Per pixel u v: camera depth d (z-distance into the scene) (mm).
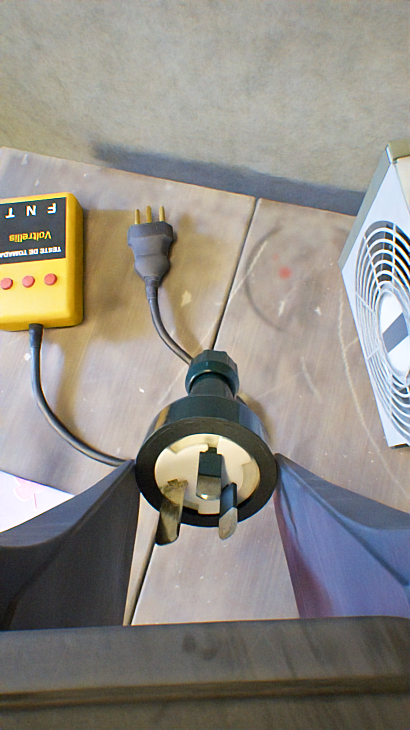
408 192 212
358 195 403
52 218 342
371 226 261
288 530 126
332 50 284
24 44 352
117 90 368
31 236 340
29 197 350
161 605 293
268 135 366
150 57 328
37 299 327
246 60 308
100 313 348
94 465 319
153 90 357
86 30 323
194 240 355
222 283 344
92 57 344
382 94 303
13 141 481
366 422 308
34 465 324
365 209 263
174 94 354
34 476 322
